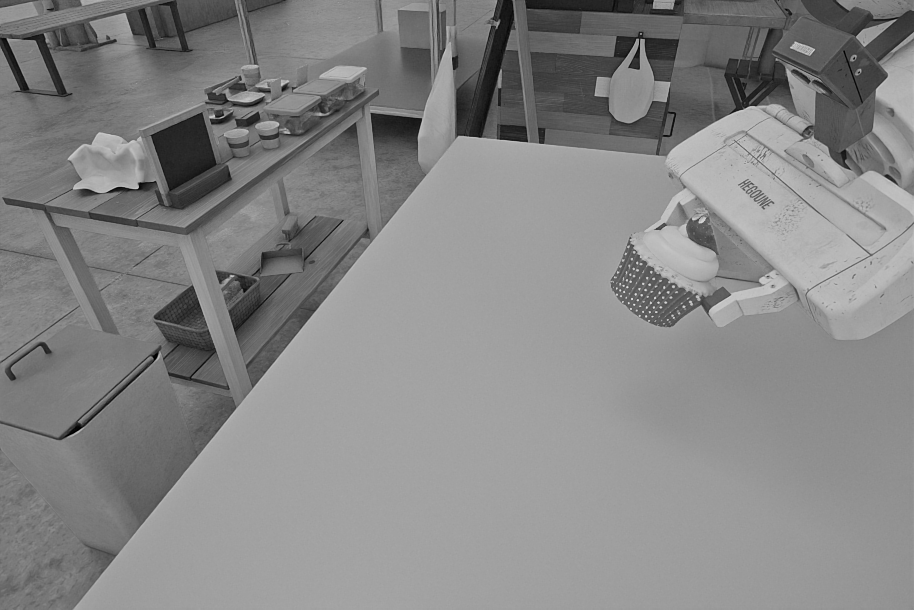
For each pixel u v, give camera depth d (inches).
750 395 18.52
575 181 31.50
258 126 53.61
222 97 64.56
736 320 21.62
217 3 238.75
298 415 17.98
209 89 64.33
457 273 24.32
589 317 21.84
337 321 21.76
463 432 17.38
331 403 18.38
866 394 18.51
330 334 21.15
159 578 13.83
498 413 17.98
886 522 14.87
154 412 46.46
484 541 14.53
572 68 102.67
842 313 12.26
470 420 17.76
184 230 42.05
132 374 43.55
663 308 15.11
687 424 17.56
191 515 15.19
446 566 14.02
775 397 18.44
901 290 12.12
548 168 32.92
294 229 77.05
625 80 99.97
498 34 90.57
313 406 18.28
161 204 44.57
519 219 28.08
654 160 33.72
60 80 159.30
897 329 21.12
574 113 107.17
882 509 15.17
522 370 19.53
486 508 15.29
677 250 14.61
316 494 15.68
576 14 97.47
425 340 20.83
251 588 13.62
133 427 44.55
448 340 20.82
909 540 14.47
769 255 13.91
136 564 14.12
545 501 15.45
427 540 14.57
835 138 13.73
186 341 58.07
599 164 33.32
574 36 99.53
